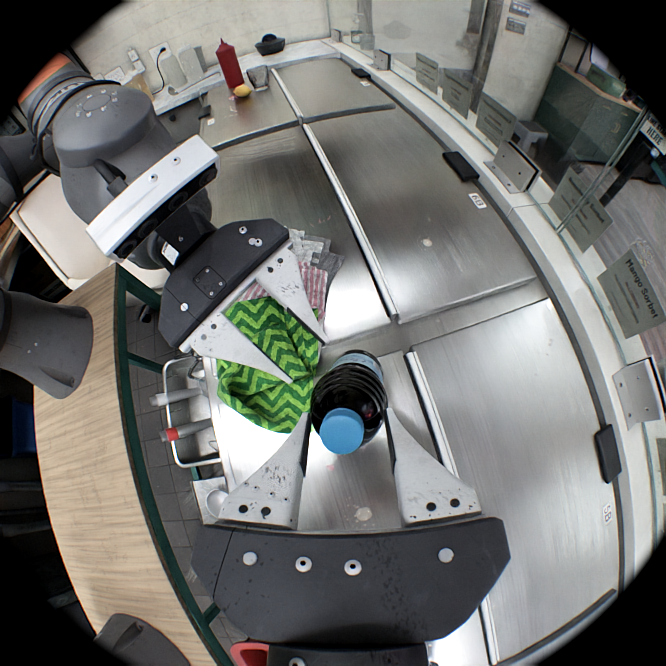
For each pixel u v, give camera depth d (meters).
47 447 0.402
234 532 0.088
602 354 0.348
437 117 0.596
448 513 0.094
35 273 0.978
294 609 0.061
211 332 0.192
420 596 0.061
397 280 0.445
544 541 0.274
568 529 0.272
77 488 0.369
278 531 0.099
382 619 0.056
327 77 0.771
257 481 0.120
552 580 0.241
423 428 0.364
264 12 0.798
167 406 0.494
